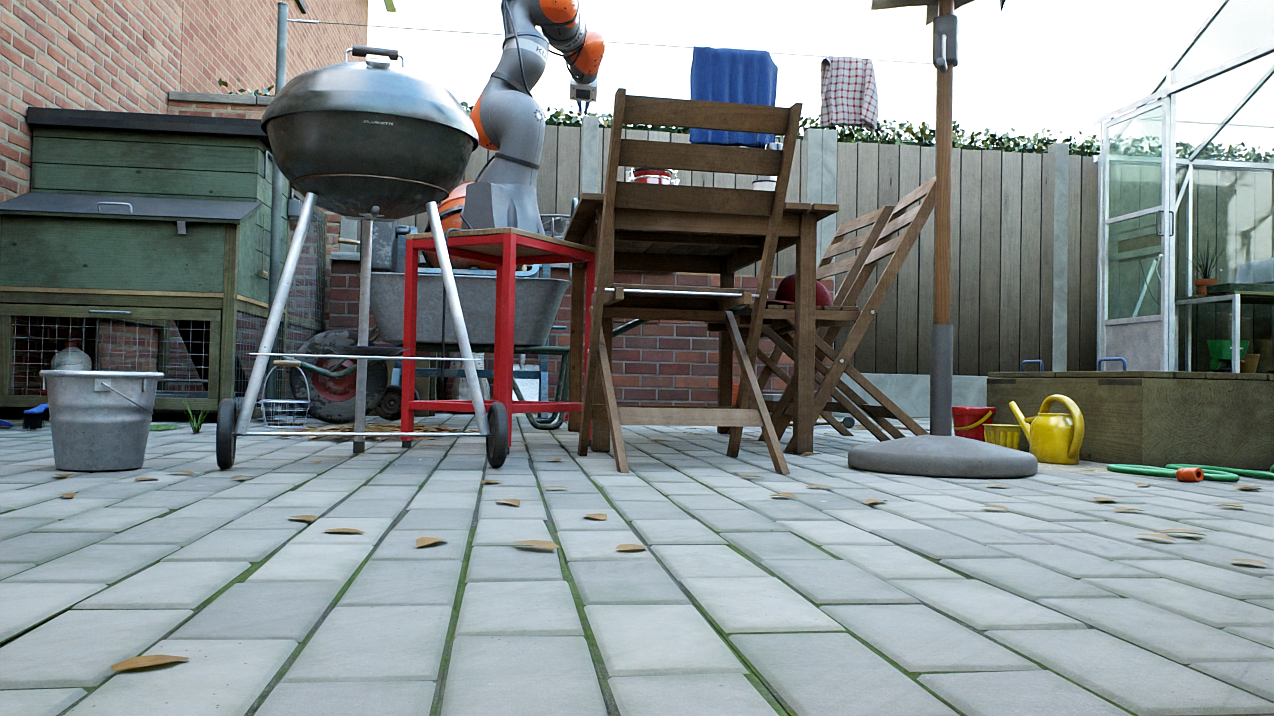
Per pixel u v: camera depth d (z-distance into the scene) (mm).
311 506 1543
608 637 801
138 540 1210
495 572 1058
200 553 1126
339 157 2127
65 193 4197
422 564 1087
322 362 4072
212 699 626
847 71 4598
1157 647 805
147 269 3931
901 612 918
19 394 4149
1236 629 873
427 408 2766
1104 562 1199
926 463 2265
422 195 2259
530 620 847
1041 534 1428
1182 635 846
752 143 4508
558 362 5869
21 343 4153
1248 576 1129
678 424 2356
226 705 616
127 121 4190
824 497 1816
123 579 995
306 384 3801
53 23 4369
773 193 2428
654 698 652
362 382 2552
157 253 3938
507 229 2654
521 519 1467
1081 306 6628
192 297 3955
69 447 1988
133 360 5423
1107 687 692
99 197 4164
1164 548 1316
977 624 870
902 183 6476
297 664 709
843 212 6419
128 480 1843
